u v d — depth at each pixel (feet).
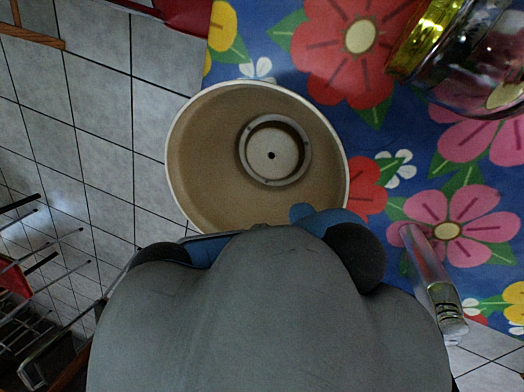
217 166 0.878
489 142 0.705
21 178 5.615
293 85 0.780
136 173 4.468
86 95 3.918
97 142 4.363
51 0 3.300
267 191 0.946
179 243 0.277
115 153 4.370
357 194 0.903
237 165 0.936
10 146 5.141
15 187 5.878
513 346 3.960
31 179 5.520
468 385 4.740
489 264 0.889
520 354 4.000
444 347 0.194
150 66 3.362
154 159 4.177
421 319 0.198
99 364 0.169
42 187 5.552
